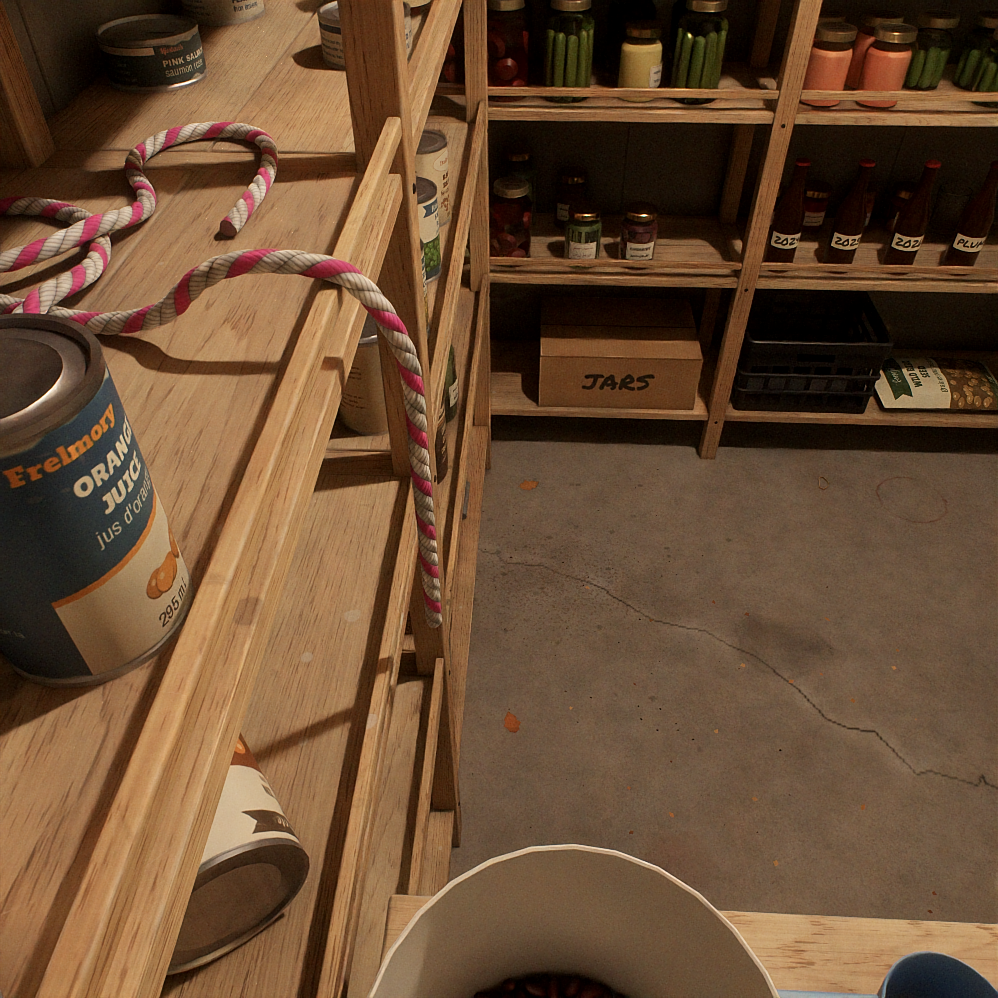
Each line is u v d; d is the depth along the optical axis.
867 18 1.551
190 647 0.254
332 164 0.624
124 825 0.213
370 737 0.566
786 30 1.722
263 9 0.925
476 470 1.875
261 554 0.336
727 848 1.393
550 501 2.003
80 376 0.245
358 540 0.755
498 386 2.106
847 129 1.851
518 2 1.472
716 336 2.232
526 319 2.225
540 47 1.767
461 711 1.426
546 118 1.562
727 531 1.927
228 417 0.401
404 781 0.948
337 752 0.602
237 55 0.818
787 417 2.013
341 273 0.406
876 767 1.498
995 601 1.774
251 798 0.484
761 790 1.467
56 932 0.232
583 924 0.387
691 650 1.685
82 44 0.756
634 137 1.886
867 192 1.856
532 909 0.377
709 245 1.886
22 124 0.604
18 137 0.606
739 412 2.025
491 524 1.947
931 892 1.340
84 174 0.610
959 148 1.867
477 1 1.375
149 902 0.238
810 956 0.447
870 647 1.689
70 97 0.739
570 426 2.211
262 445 0.323
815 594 1.790
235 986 0.492
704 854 1.386
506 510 1.981
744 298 1.794
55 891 0.240
